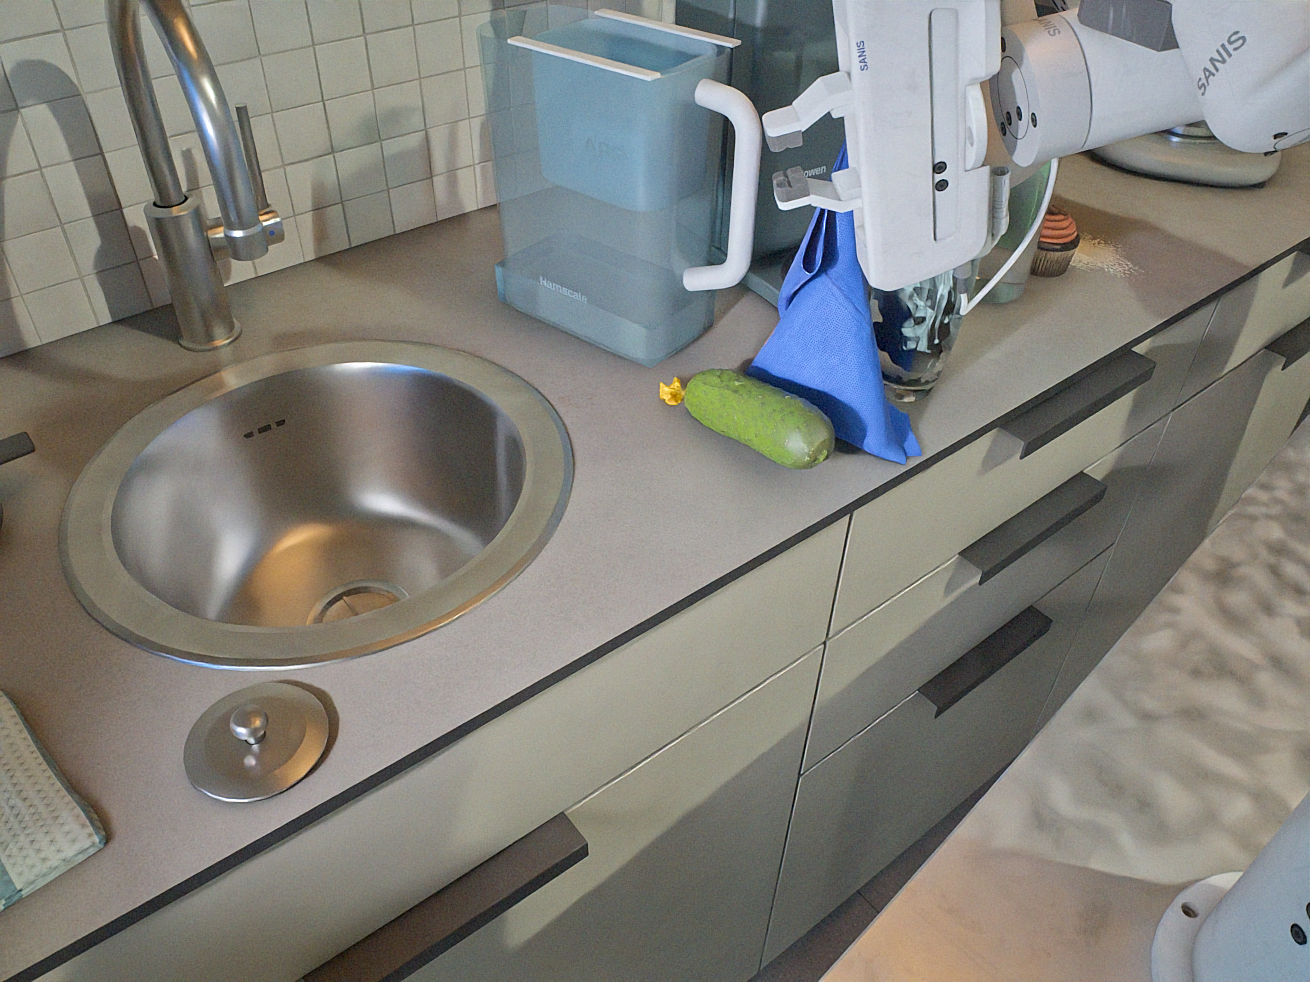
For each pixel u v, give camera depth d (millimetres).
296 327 895
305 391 853
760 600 726
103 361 851
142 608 633
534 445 766
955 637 1036
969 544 923
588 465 752
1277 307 1146
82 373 837
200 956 543
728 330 899
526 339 884
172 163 778
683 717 748
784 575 728
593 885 808
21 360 852
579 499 722
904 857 1484
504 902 667
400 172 1000
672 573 667
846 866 1240
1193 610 635
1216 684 589
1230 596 645
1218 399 1186
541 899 763
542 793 679
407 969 634
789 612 765
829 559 760
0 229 799
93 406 801
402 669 602
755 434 723
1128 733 562
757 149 718
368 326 897
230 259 937
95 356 857
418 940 640
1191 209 1117
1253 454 1449
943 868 499
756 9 799
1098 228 1073
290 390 847
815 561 747
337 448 893
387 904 632
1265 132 445
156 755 552
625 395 821
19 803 517
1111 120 521
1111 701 580
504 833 676
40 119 776
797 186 560
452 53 966
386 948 635
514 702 594
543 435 776
